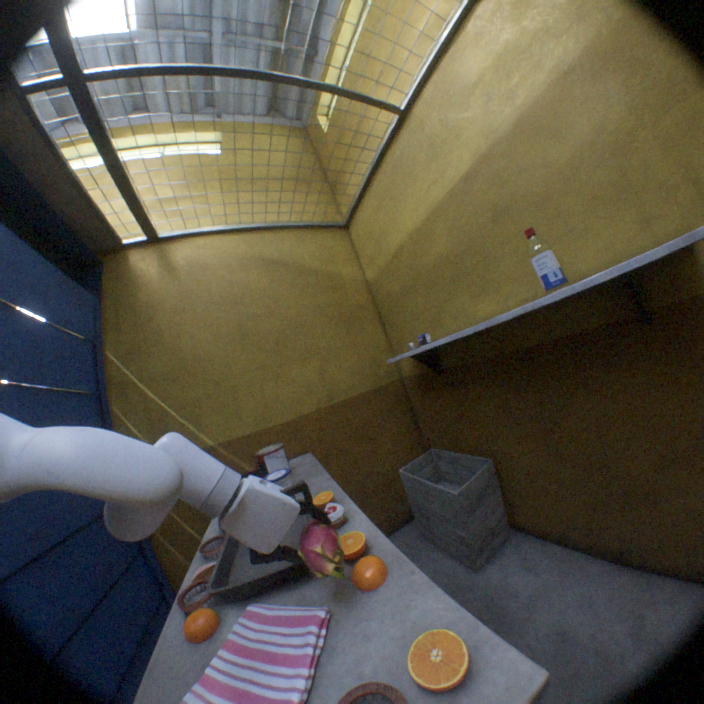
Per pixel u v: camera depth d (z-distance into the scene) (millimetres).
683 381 347
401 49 792
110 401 908
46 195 538
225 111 1728
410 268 1336
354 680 136
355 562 356
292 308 1504
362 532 447
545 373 764
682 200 263
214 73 528
